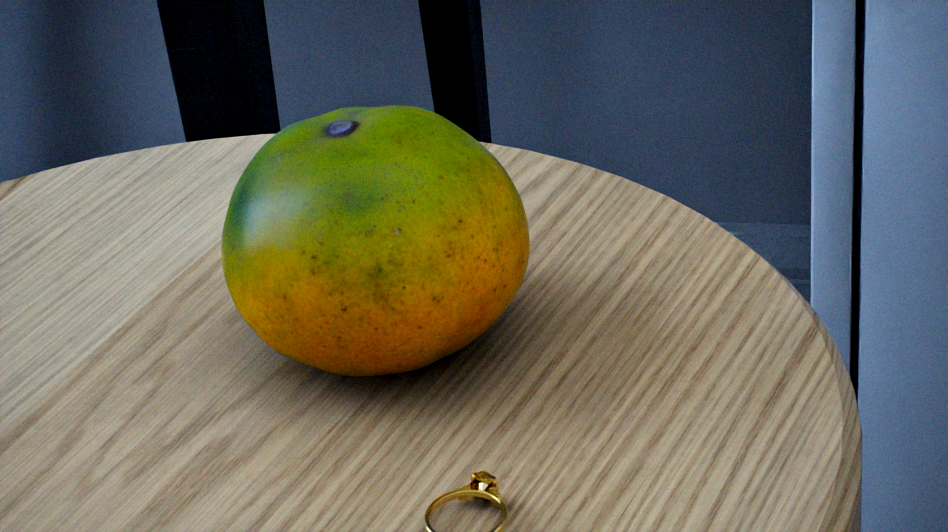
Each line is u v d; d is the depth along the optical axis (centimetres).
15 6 160.8
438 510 48.3
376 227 49.9
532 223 60.3
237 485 49.8
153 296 58.3
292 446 51.1
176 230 61.7
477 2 139.9
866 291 96.1
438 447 50.5
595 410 51.4
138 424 52.5
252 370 54.4
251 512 48.8
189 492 49.7
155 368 54.8
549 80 154.2
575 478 48.9
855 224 99.1
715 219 157.3
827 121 92.0
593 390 52.2
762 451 49.3
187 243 60.9
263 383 53.8
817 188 93.8
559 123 155.9
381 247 49.8
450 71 140.3
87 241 61.5
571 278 57.3
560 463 49.5
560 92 154.6
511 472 49.4
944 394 98.1
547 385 52.6
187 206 63.0
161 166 65.6
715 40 149.7
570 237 59.4
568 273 57.5
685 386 52.1
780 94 150.8
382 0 153.8
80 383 54.5
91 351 55.9
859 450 49.8
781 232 156.1
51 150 167.0
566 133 156.2
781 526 46.7
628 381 52.5
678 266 57.4
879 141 92.1
